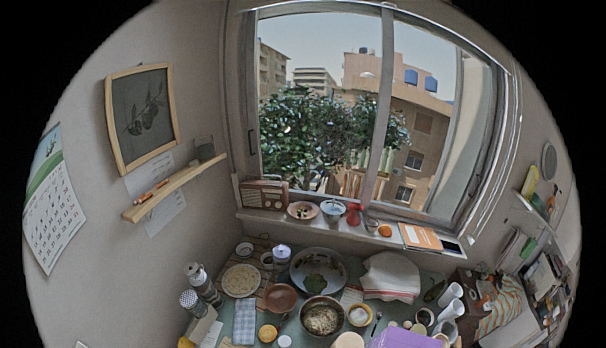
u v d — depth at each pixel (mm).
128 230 354
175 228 564
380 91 451
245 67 476
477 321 614
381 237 733
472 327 671
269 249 980
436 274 841
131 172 319
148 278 450
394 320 668
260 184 760
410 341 353
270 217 821
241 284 793
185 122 455
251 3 178
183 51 247
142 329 399
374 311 710
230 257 926
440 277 822
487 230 601
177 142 446
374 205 831
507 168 355
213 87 494
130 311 357
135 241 386
